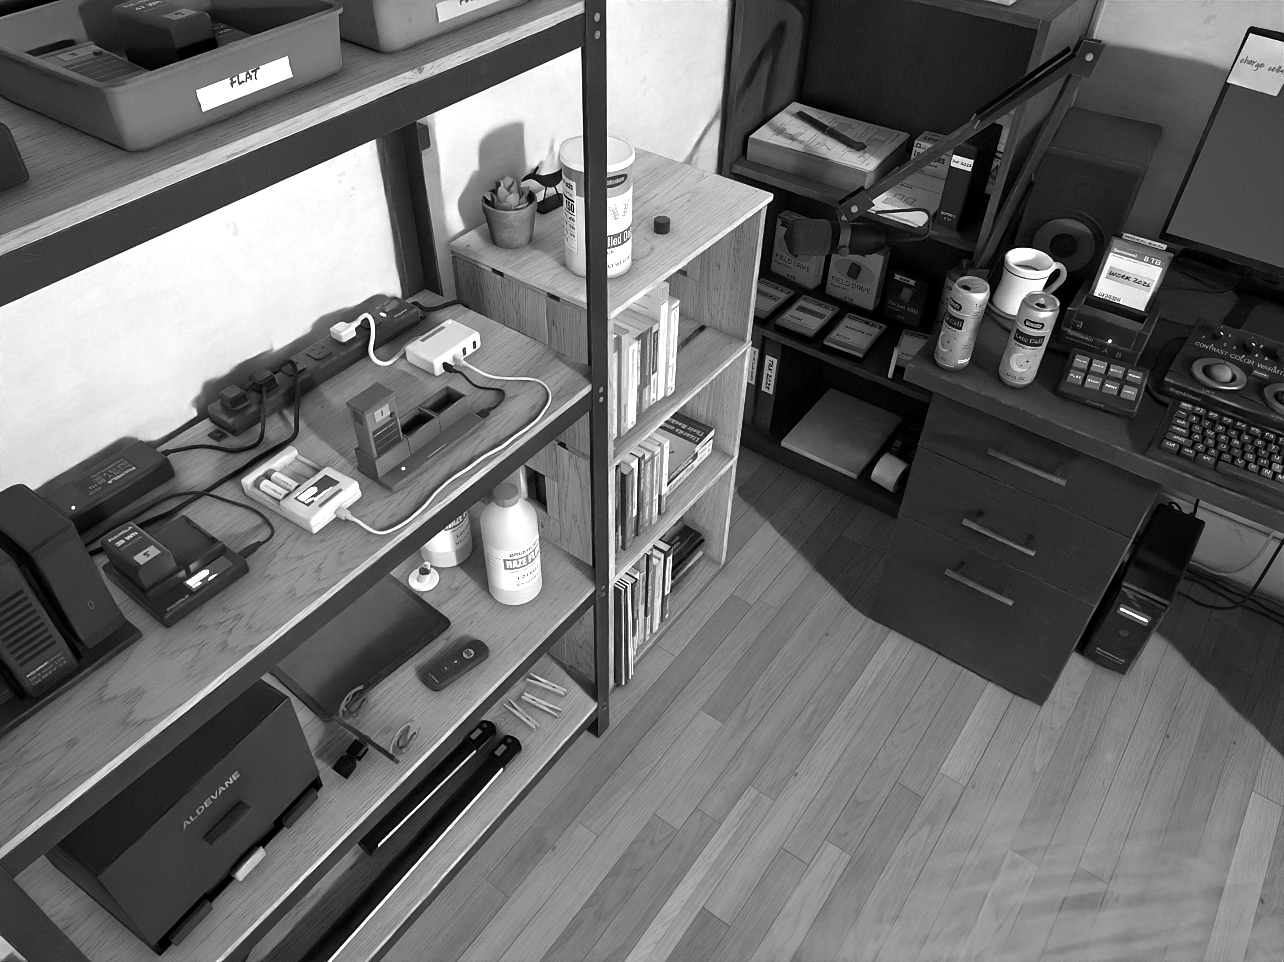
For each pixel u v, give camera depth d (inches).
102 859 41.51
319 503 44.39
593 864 69.63
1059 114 59.57
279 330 52.85
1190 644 85.13
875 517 95.76
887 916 67.37
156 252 45.05
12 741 36.41
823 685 81.21
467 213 61.22
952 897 68.41
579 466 65.06
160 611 39.93
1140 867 70.30
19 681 36.36
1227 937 66.78
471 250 59.19
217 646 39.76
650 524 75.38
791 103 87.42
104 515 44.54
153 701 37.80
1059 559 69.90
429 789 67.33
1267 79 59.59
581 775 74.72
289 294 52.37
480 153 59.88
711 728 77.98
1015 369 62.74
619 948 65.44
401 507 45.80
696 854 70.33
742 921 66.92
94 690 38.11
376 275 57.06
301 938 60.95
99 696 37.91
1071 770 75.90
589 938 65.88
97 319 44.07
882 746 77.11
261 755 47.42
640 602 79.36
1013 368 62.79
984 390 63.55
